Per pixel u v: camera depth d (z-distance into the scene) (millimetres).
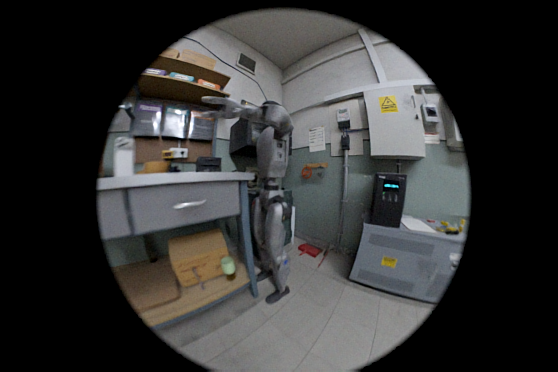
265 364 215
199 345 230
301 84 1204
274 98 1357
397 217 482
